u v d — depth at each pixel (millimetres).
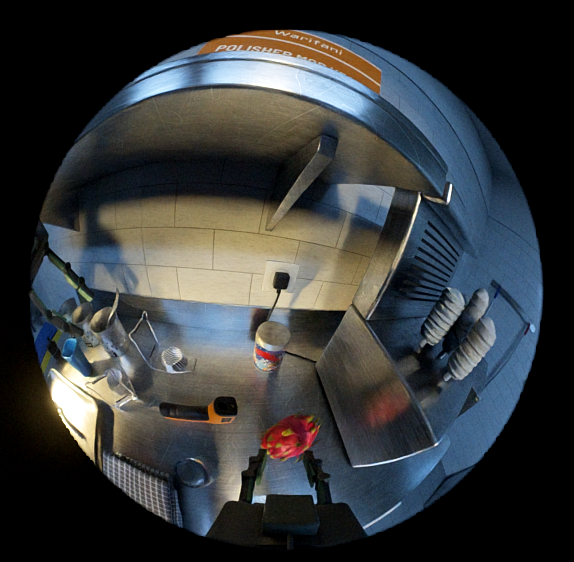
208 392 293
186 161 215
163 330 388
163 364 297
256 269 390
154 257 307
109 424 95
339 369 310
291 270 398
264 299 444
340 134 77
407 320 301
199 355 368
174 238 299
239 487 124
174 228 287
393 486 99
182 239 306
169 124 58
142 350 304
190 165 223
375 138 63
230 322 456
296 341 502
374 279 247
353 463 175
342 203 335
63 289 188
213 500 79
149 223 260
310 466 114
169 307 384
